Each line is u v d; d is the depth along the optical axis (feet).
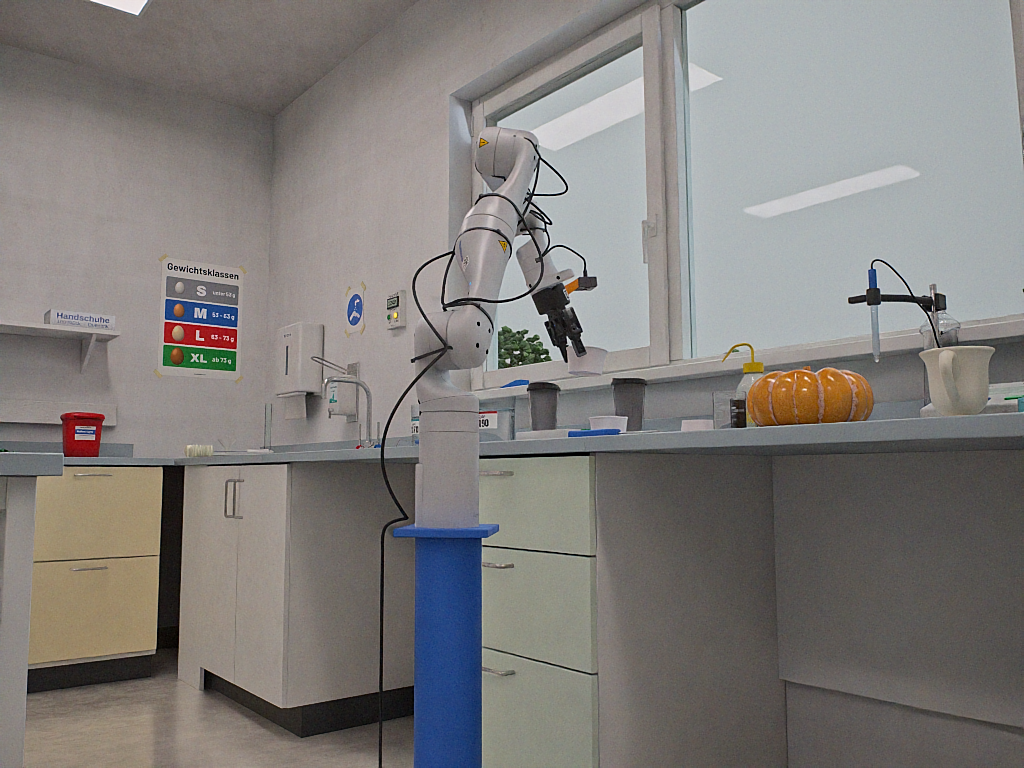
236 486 9.896
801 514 6.351
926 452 5.651
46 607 10.409
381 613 4.171
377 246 11.897
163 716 9.432
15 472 4.042
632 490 5.562
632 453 5.592
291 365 12.897
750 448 4.735
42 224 12.650
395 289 11.430
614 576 5.388
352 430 12.104
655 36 8.359
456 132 10.738
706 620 5.923
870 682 5.840
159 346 13.582
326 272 13.100
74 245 12.911
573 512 5.419
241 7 11.612
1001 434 3.422
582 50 9.197
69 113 13.023
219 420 14.108
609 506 5.414
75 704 9.901
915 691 5.594
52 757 8.012
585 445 5.323
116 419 12.917
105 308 13.120
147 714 9.507
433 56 11.079
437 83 10.956
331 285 12.935
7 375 12.184
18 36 12.298
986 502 5.331
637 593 5.507
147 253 13.598
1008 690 5.151
